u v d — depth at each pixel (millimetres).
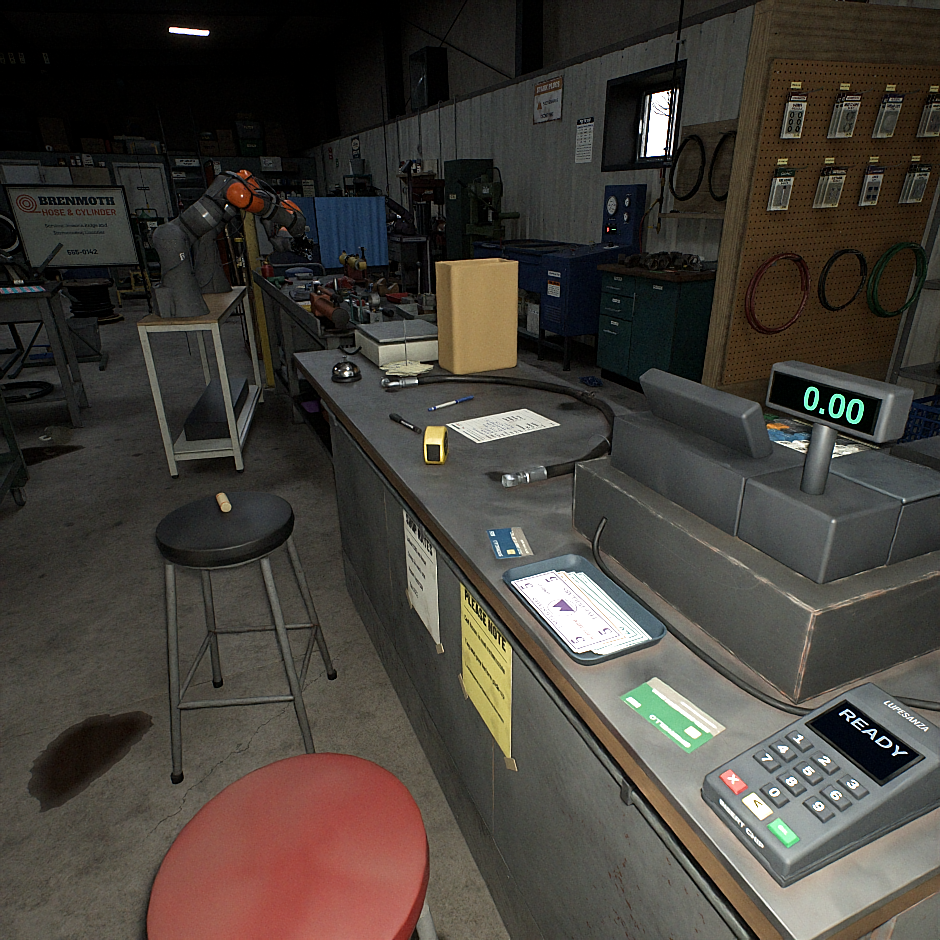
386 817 849
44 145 15273
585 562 877
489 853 1383
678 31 4756
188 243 3312
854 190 2802
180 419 4533
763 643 671
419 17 9687
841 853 501
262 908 748
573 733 919
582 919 1004
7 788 1735
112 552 2850
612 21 5915
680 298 4366
